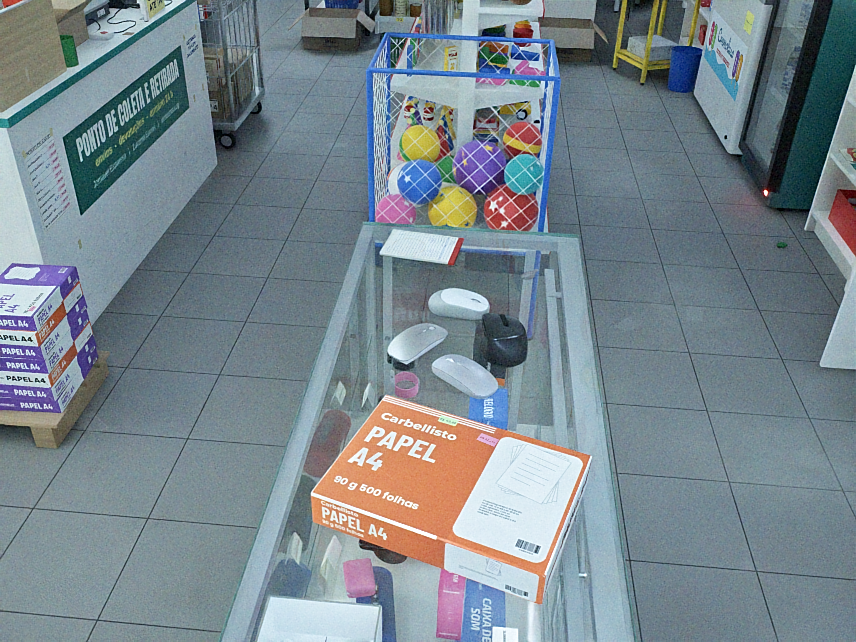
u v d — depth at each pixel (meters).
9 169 2.571
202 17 5.113
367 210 4.021
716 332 3.181
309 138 4.810
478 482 1.008
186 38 3.889
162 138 3.688
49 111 2.730
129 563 2.195
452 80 3.185
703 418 2.746
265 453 2.562
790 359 3.040
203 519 2.330
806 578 2.197
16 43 2.550
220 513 2.350
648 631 2.050
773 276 3.555
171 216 3.858
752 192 4.290
